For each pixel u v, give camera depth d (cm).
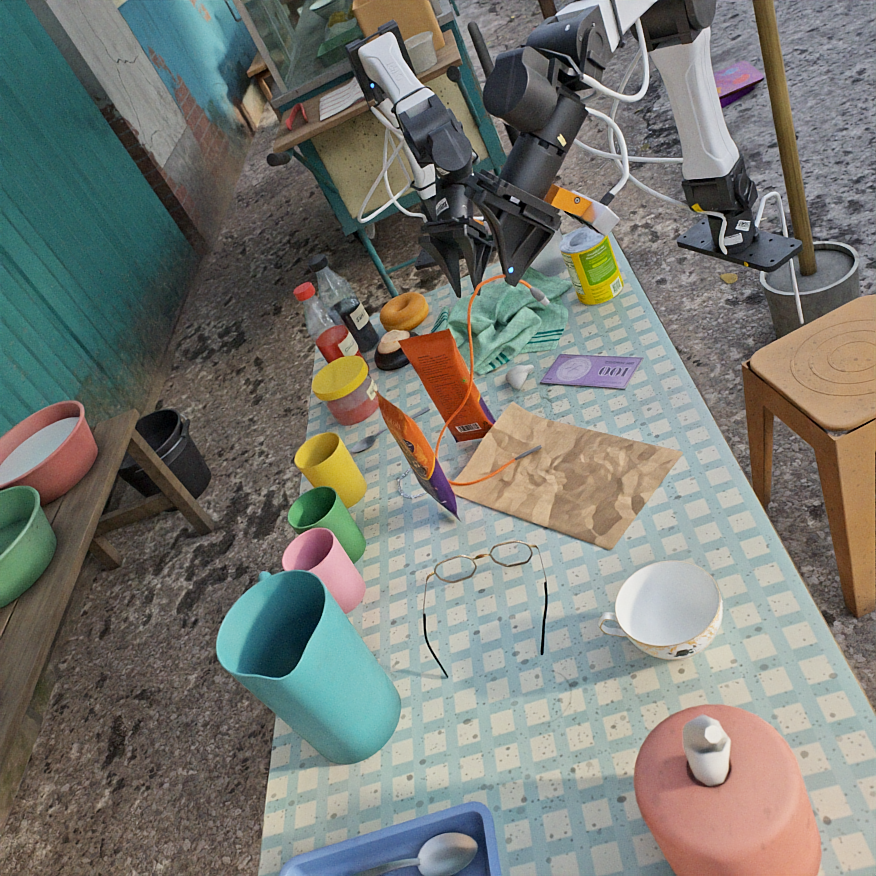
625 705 79.8
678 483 97.6
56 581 190.3
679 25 102.7
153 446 290.1
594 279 129.3
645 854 69.2
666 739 63.4
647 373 114.8
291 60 294.3
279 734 95.2
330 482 117.2
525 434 115.5
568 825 73.7
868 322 145.8
